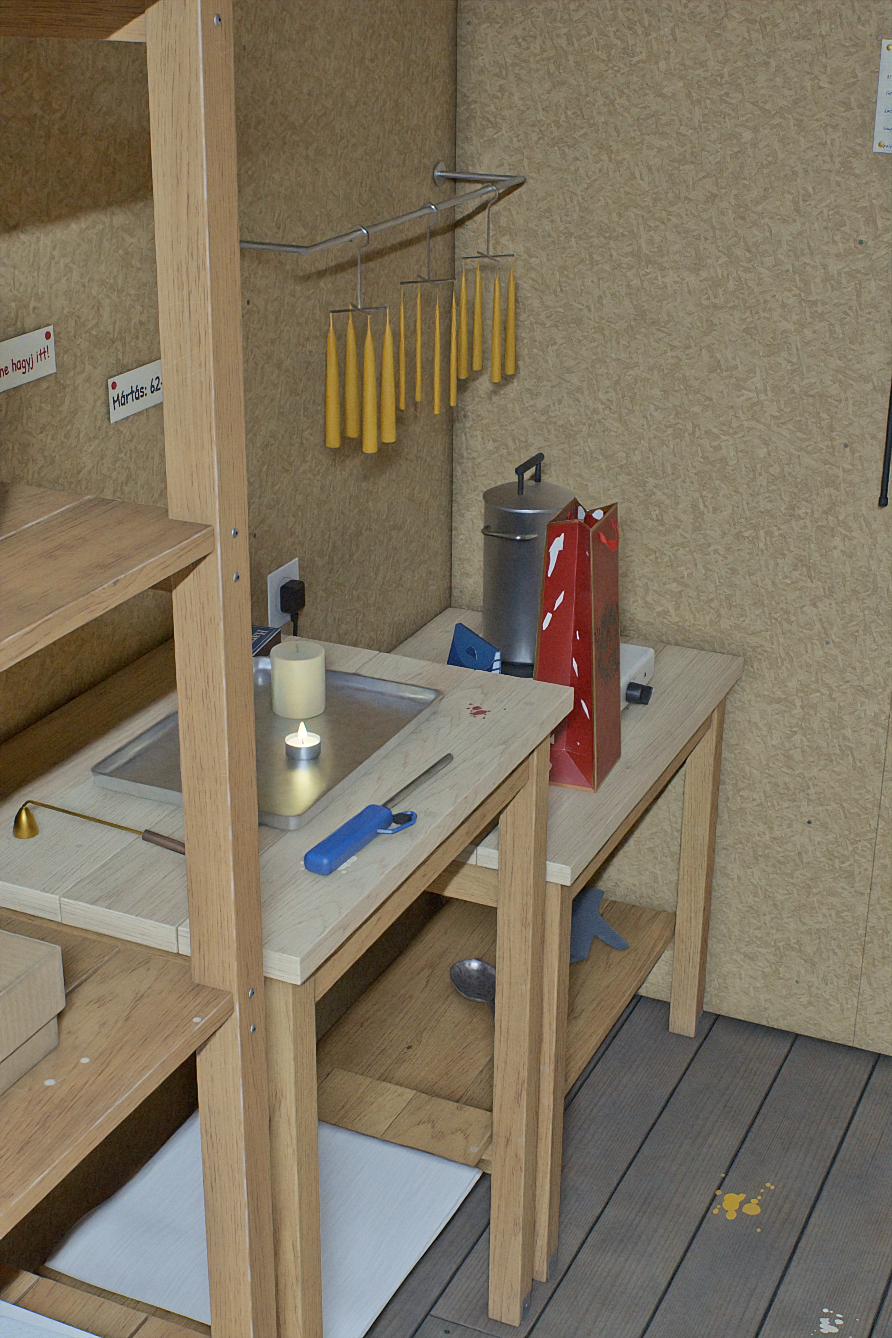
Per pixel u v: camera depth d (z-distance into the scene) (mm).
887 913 2961
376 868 1775
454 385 2571
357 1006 2826
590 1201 2719
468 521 3033
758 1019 3130
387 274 2686
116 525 1383
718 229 2696
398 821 1839
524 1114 2346
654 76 2657
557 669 2440
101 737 2039
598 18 2662
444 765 1959
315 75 2401
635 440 2863
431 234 2797
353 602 2766
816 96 2573
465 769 1974
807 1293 2542
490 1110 2589
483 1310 2507
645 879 3127
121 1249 2143
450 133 2798
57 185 1950
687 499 2861
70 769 1966
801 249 2656
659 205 2720
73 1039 1473
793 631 2863
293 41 2337
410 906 3163
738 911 3074
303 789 1918
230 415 1372
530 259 2832
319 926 1676
